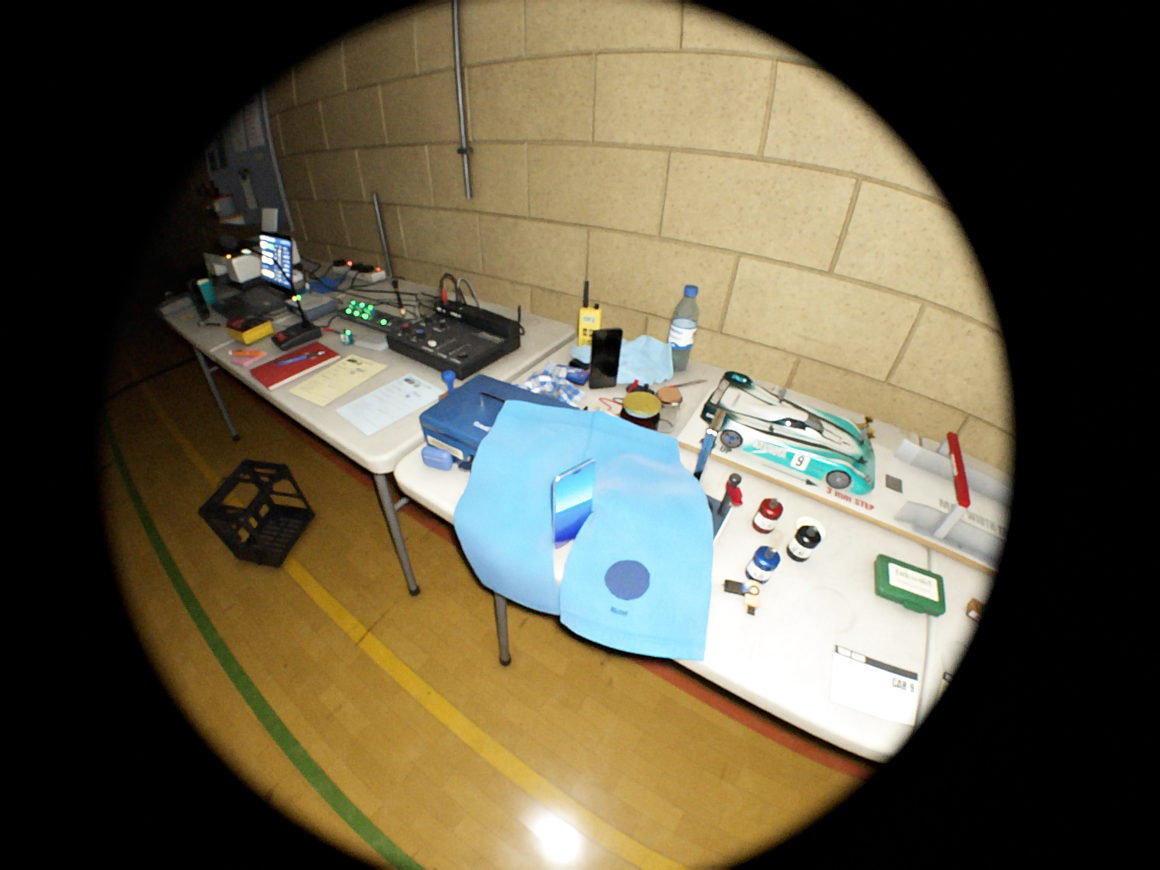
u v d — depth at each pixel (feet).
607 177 3.473
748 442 2.424
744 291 3.361
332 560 4.701
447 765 3.136
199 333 4.138
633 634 1.703
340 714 3.401
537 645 3.980
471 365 3.223
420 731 3.338
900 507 2.129
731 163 2.872
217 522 4.075
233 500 5.388
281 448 6.278
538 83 3.294
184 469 5.862
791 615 1.729
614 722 3.425
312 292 4.558
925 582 1.734
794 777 2.970
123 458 6.027
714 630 1.691
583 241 3.961
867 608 1.730
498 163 3.984
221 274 5.454
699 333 3.805
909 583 1.738
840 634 1.644
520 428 2.253
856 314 2.938
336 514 5.252
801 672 1.531
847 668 1.522
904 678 1.453
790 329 3.306
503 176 4.040
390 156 4.713
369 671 3.728
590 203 3.700
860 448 2.335
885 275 2.674
